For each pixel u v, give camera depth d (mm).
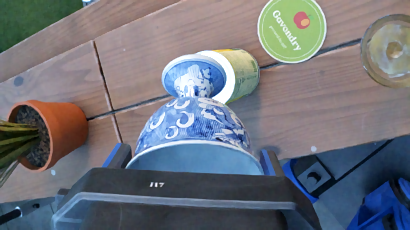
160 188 165
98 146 739
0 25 2365
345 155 1383
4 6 2320
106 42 689
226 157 258
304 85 549
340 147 542
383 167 1349
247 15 568
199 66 256
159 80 654
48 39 810
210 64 256
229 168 255
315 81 541
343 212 1442
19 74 811
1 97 852
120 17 718
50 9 2141
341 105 531
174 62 256
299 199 167
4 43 2373
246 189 167
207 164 264
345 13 507
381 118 509
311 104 550
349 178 1411
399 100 495
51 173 816
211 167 262
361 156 1357
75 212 160
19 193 884
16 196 892
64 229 164
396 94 495
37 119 657
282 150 581
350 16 505
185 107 215
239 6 571
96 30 748
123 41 672
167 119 211
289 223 160
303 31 534
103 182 167
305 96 551
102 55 698
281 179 175
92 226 142
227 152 258
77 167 776
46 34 810
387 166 1341
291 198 161
